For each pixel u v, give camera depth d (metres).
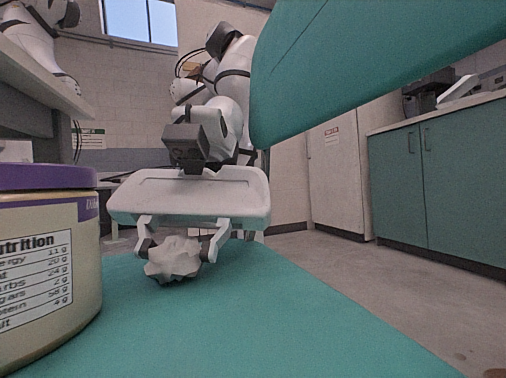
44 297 0.131
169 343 0.133
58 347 0.140
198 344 0.130
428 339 0.700
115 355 0.128
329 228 2.094
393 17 0.135
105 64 3.066
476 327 0.752
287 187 2.307
